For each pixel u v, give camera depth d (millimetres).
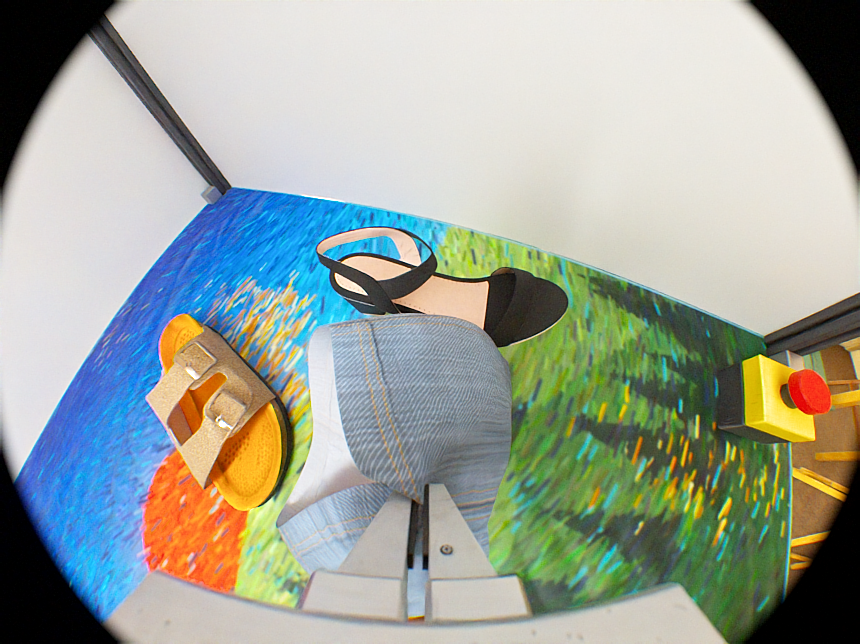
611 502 181
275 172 376
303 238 356
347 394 109
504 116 189
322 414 181
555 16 113
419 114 216
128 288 358
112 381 281
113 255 318
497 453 144
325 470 169
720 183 143
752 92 91
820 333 153
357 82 203
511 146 211
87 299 295
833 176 91
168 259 389
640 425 206
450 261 309
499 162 231
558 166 207
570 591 153
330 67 195
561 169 208
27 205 190
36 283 222
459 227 333
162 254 401
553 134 184
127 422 250
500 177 245
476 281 281
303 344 279
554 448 210
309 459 181
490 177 250
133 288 366
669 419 204
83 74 189
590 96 146
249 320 301
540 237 291
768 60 75
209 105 279
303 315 296
